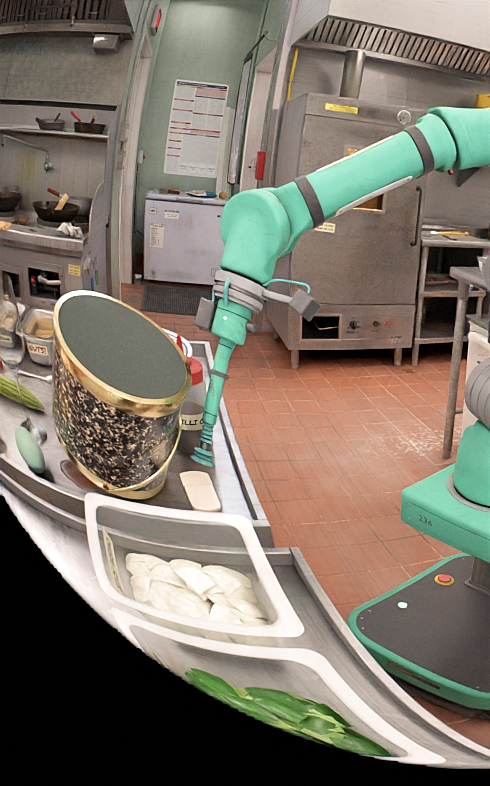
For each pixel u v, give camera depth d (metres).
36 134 2.068
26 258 1.486
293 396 2.586
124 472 0.354
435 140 0.659
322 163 2.956
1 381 0.352
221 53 4.837
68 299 0.396
